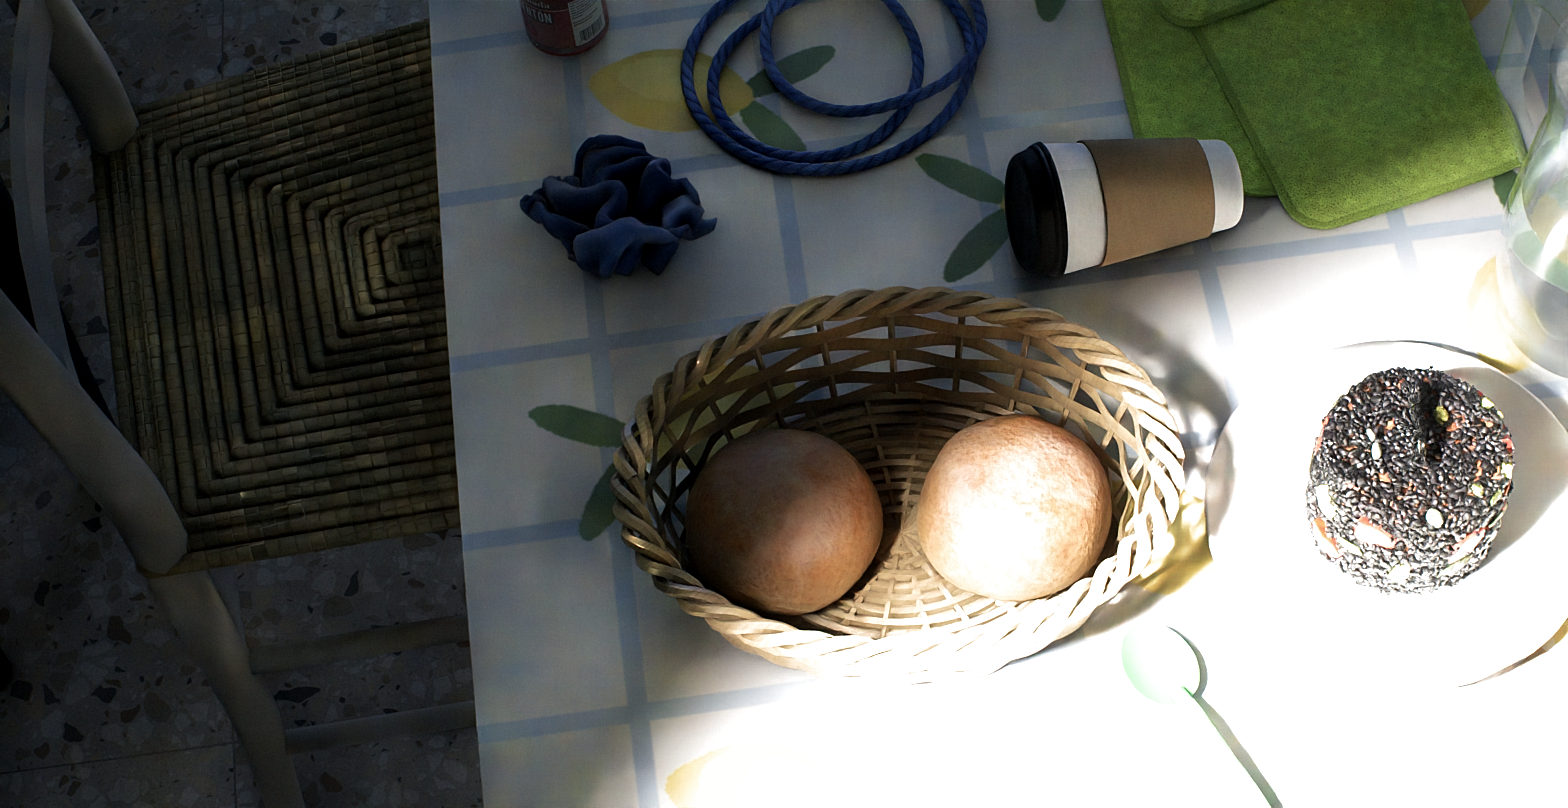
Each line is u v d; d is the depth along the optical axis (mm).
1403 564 1207
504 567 1253
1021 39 1404
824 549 1203
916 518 1258
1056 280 1329
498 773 1201
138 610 2091
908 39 1400
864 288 1249
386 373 1671
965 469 1211
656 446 1224
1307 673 1222
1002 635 1158
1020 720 1212
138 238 1726
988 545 1203
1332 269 1331
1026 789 1196
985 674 1217
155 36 2381
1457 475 1192
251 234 1726
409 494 1632
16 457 2162
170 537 1590
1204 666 1225
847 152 1362
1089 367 1304
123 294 1708
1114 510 1255
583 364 1308
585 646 1233
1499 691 1214
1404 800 1191
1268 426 1275
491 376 1305
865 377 1280
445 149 1374
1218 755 1183
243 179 1746
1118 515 1253
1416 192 1350
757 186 1359
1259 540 1247
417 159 1749
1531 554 1242
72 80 1695
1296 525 1253
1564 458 1262
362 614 2088
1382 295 1323
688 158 1369
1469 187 1355
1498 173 1355
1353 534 1201
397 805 2007
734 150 1364
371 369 1669
